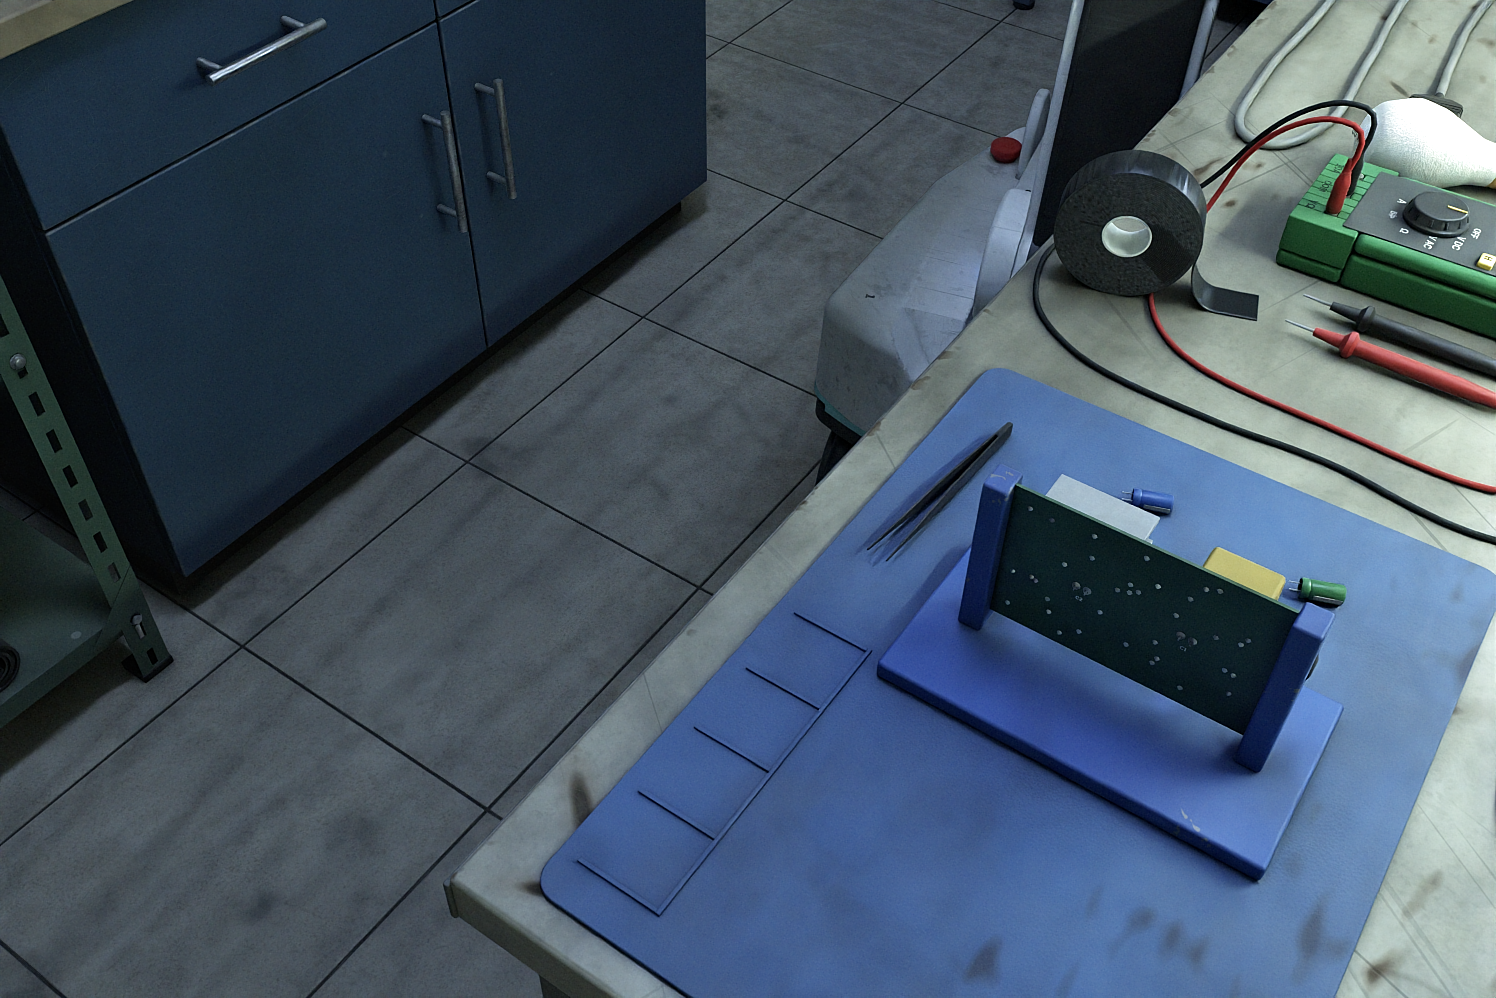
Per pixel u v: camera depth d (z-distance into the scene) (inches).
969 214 68.55
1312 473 29.26
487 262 76.45
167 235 58.16
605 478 76.54
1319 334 31.93
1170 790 23.19
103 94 53.10
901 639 25.37
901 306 63.34
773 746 24.18
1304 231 33.46
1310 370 31.60
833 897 22.19
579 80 76.57
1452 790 23.86
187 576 70.20
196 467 64.89
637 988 21.23
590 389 81.74
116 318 57.77
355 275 68.33
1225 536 27.80
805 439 78.91
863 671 25.34
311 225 64.58
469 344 78.14
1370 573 27.15
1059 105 55.44
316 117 62.17
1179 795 23.13
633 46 79.37
